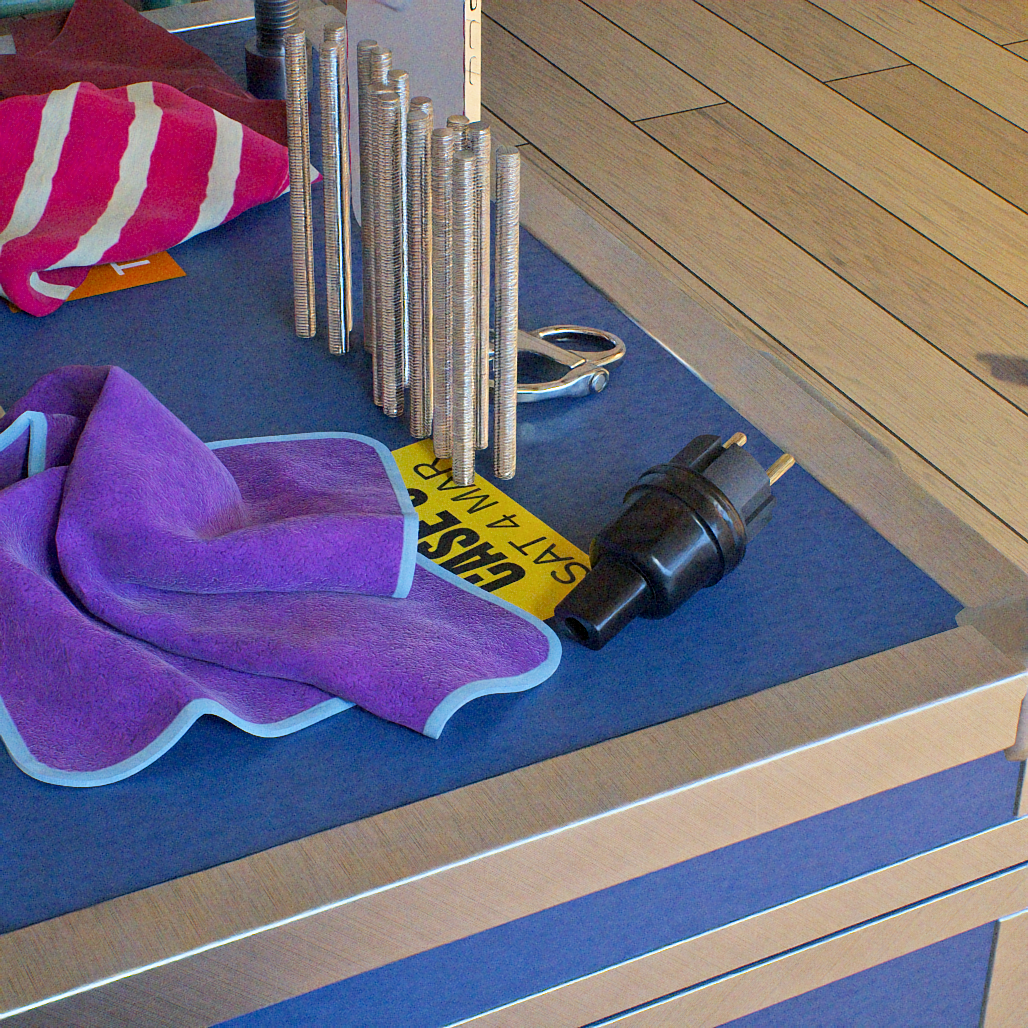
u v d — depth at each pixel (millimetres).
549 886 678
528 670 725
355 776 688
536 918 684
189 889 645
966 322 2094
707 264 2180
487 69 2550
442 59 893
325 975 653
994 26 2668
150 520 732
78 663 701
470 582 769
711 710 713
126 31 1117
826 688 723
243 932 632
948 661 735
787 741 701
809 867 731
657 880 700
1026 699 737
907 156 2379
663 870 700
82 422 772
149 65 1103
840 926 750
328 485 805
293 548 734
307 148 862
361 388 872
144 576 736
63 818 671
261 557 732
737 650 741
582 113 2457
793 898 734
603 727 708
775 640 745
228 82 1063
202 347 896
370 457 827
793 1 2724
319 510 783
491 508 805
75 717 702
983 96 2505
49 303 914
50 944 627
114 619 733
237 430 846
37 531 745
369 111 801
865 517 802
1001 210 2280
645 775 687
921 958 781
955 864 763
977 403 1977
